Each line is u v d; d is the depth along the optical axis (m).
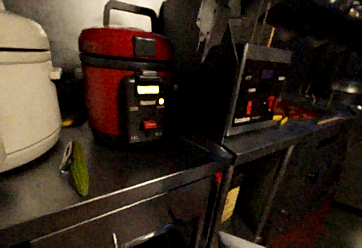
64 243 0.324
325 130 0.857
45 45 0.376
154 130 0.433
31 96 0.344
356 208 0.223
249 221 1.160
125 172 0.394
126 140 0.413
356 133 0.239
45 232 0.293
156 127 0.433
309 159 0.902
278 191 0.956
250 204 1.138
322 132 0.845
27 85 0.333
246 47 0.484
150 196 0.392
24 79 0.326
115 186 0.352
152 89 0.390
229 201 0.969
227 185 0.617
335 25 1.421
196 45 0.622
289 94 1.617
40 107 0.368
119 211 0.365
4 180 0.337
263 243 1.078
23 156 0.354
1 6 0.319
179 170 0.420
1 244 0.263
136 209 0.389
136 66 0.381
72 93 0.754
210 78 0.573
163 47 0.409
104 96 0.404
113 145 0.461
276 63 0.576
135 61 0.381
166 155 0.474
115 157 0.442
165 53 0.418
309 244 1.293
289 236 1.337
